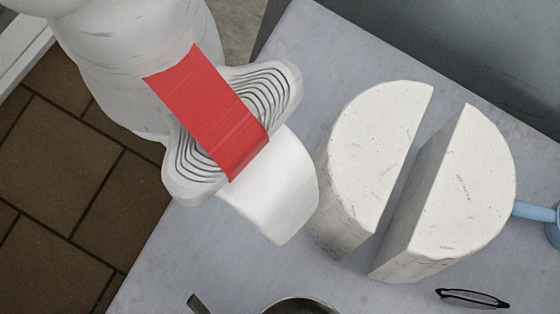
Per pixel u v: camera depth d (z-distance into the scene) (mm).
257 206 489
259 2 1829
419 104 691
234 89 469
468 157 685
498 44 850
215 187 461
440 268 703
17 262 1574
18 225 1596
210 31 458
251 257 753
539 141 838
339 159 665
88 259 1602
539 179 825
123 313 718
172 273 737
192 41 432
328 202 681
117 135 1686
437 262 673
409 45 932
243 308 738
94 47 397
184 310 729
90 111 1691
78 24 390
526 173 825
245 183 488
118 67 414
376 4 896
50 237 1601
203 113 444
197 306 575
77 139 1669
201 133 445
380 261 733
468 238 664
